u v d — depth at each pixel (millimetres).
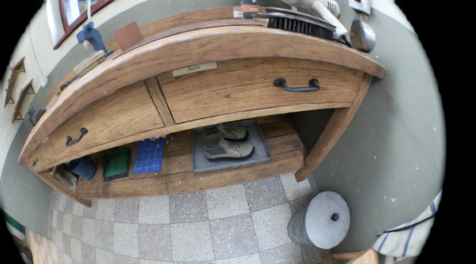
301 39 144
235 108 294
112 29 392
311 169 685
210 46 152
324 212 422
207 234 712
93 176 792
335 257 377
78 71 240
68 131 228
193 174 750
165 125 307
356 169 401
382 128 242
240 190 859
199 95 255
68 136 239
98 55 232
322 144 535
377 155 278
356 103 306
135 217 788
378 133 265
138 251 639
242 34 142
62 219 692
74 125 224
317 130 669
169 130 313
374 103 258
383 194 232
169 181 736
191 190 695
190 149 854
